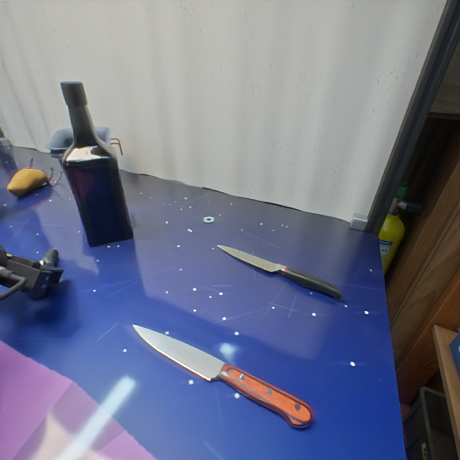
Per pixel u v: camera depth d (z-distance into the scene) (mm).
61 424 250
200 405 268
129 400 270
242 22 504
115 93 704
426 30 409
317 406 271
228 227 563
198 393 278
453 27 375
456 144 602
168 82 636
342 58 467
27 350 312
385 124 487
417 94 422
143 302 380
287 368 305
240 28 509
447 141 784
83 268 437
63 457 229
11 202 623
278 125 576
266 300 392
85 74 727
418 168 871
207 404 269
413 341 793
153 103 674
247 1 485
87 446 237
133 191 700
